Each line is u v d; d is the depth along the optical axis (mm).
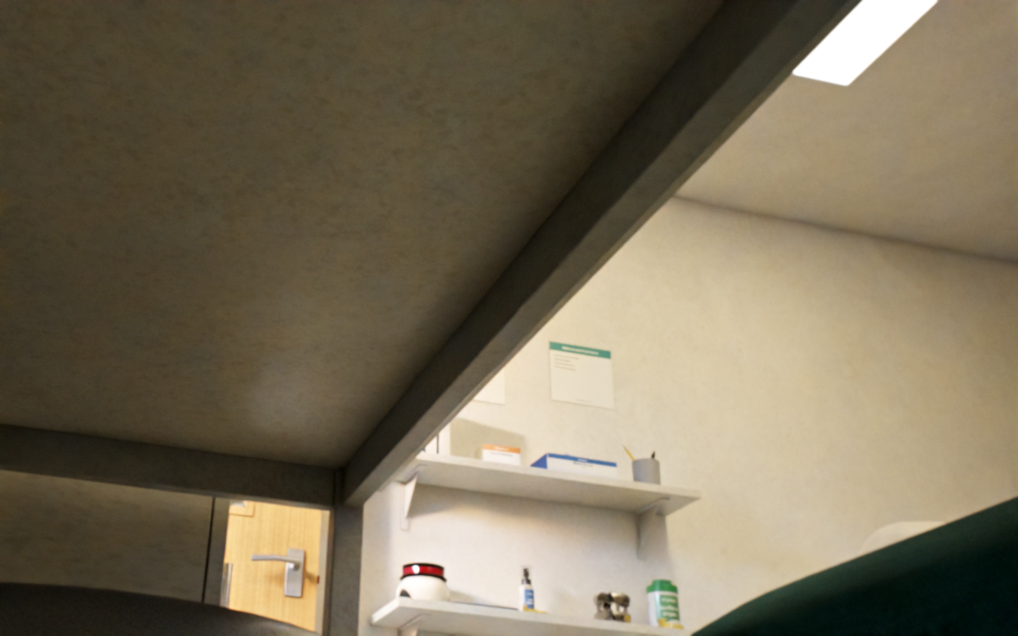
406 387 908
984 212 3791
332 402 947
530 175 625
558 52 531
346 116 586
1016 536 255
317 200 662
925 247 3998
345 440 1029
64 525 1113
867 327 3767
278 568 2764
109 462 1052
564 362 3418
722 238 3794
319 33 529
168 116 596
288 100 577
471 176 629
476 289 750
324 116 587
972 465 3610
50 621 563
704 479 3352
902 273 3915
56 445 1047
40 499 1119
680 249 3729
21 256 747
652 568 3180
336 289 762
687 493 3086
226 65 555
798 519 3366
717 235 3794
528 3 503
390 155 616
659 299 3615
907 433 3606
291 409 968
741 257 3776
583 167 615
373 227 686
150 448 1067
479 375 779
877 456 3538
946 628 264
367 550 3006
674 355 3530
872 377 3676
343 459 1077
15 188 671
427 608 2695
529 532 3141
